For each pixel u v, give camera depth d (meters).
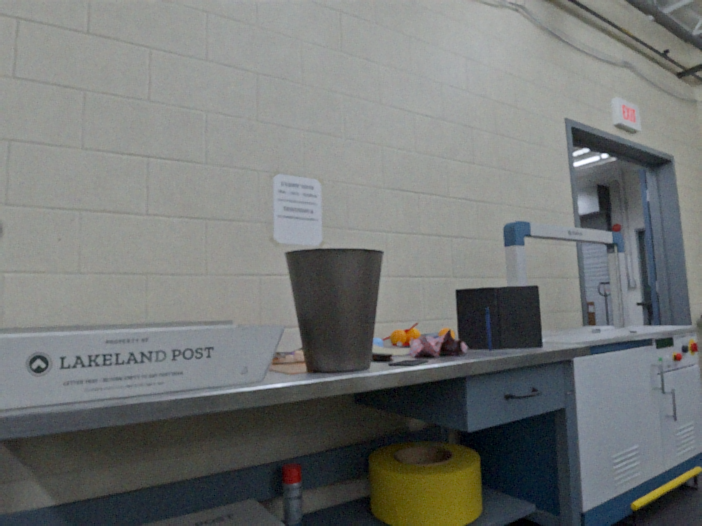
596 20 3.447
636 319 7.819
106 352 0.845
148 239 1.591
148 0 1.668
